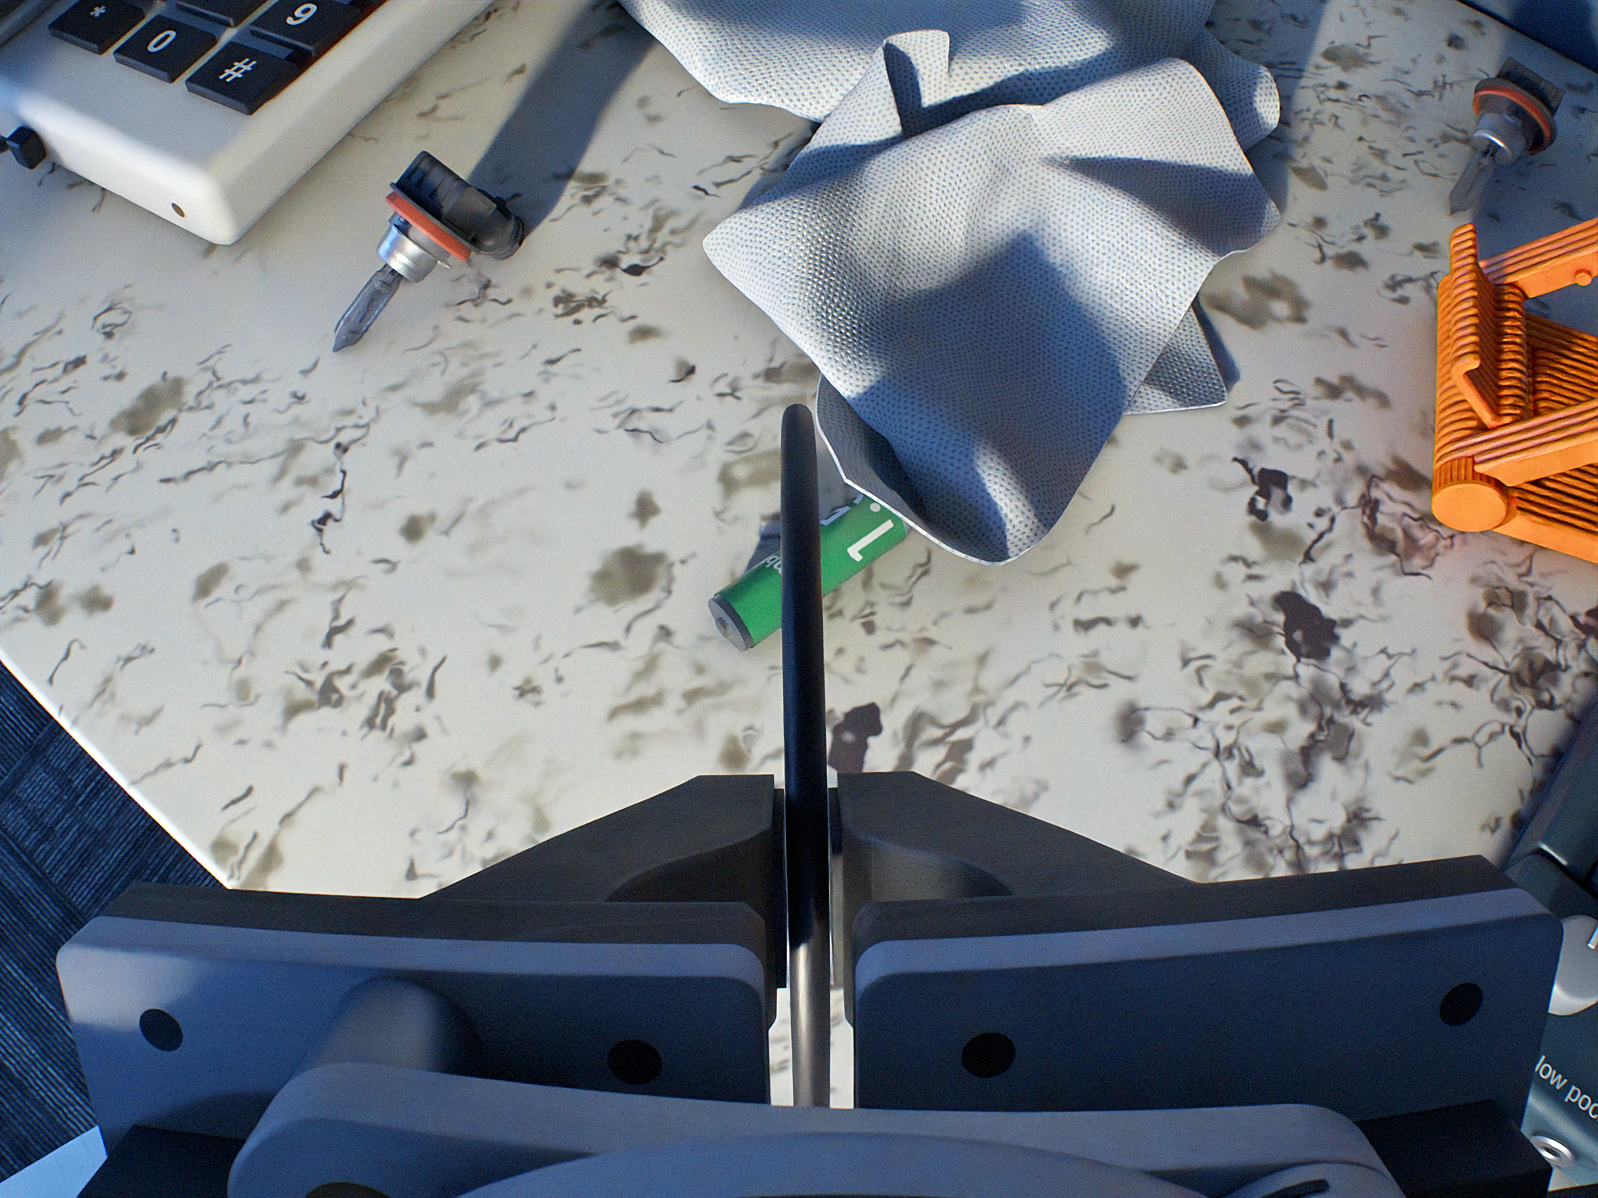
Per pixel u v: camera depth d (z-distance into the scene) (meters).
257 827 0.291
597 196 0.383
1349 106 0.407
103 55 0.378
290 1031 0.070
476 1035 0.069
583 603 0.319
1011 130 0.357
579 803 0.295
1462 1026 0.070
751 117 0.398
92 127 0.361
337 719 0.304
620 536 0.327
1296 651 0.311
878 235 0.351
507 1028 0.069
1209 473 0.336
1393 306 0.364
